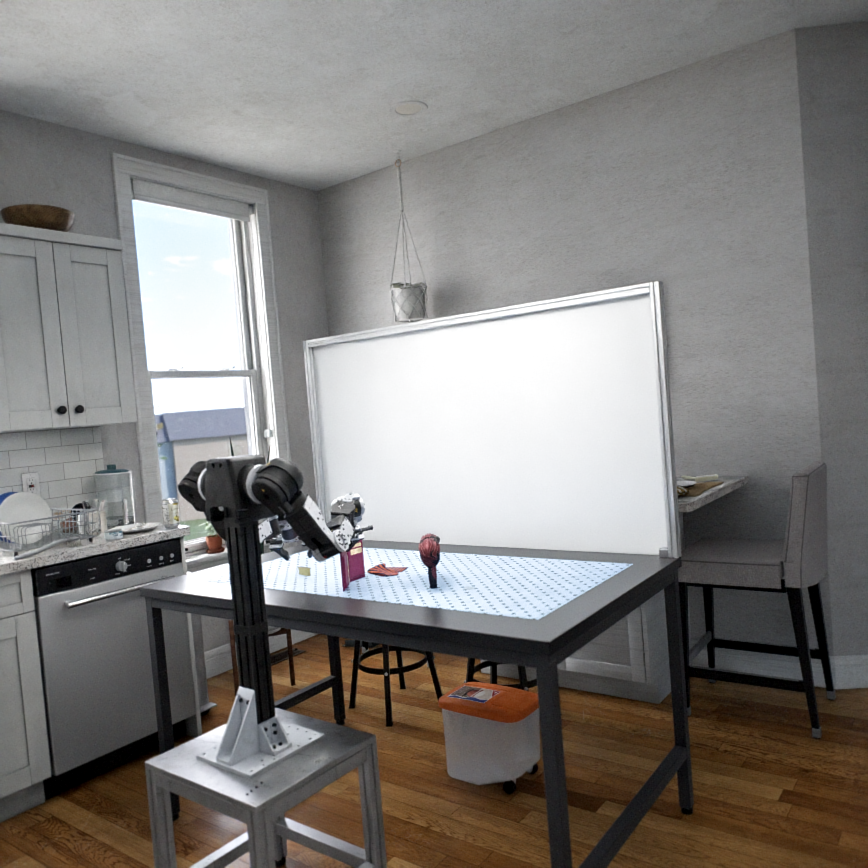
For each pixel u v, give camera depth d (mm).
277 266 4453
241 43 2830
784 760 2601
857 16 3010
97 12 2546
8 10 2492
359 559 2358
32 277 2985
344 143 3956
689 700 3014
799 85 3077
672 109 3386
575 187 3695
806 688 2745
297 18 2686
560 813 1626
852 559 3141
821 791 2388
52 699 2683
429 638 1792
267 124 3621
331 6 2625
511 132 3884
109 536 2897
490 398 2677
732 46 3187
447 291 4202
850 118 3071
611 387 2405
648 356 2325
